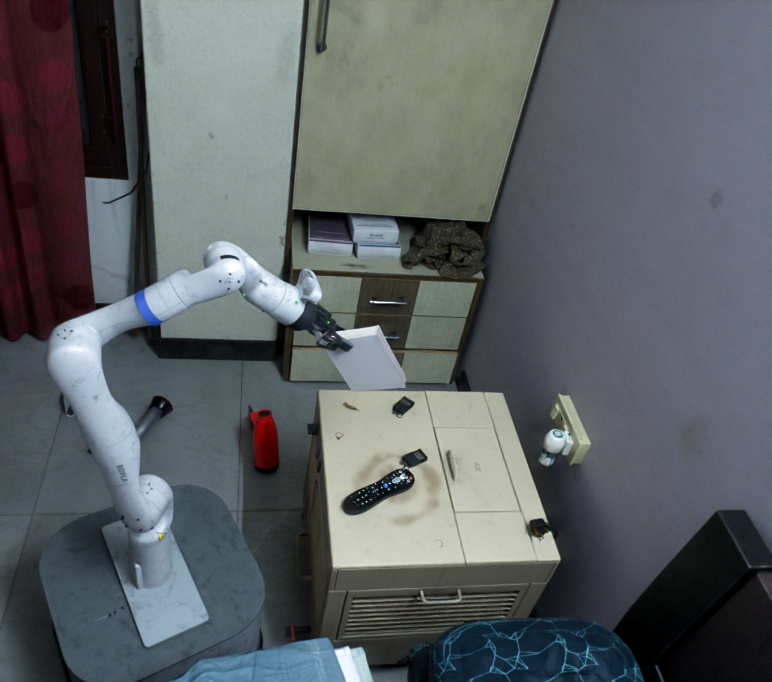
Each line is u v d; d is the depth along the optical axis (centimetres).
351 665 139.5
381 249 247.8
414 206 242.4
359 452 178.9
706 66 137.3
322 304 249.8
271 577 210.0
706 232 135.6
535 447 210.1
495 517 170.1
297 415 260.1
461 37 206.6
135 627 163.1
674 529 142.4
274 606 203.4
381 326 260.2
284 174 228.2
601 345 173.7
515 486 178.4
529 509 173.5
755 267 122.3
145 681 157.0
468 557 160.6
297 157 225.0
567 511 188.5
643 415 154.6
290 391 268.7
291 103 213.1
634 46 163.3
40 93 205.4
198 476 233.1
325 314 146.7
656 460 149.3
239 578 176.2
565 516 189.6
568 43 197.3
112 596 167.8
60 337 125.8
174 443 241.8
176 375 265.9
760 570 112.4
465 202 244.0
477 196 243.0
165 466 234.1
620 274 166.0
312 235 246.4
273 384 270.2
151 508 149.8
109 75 216.0
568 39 197.3
